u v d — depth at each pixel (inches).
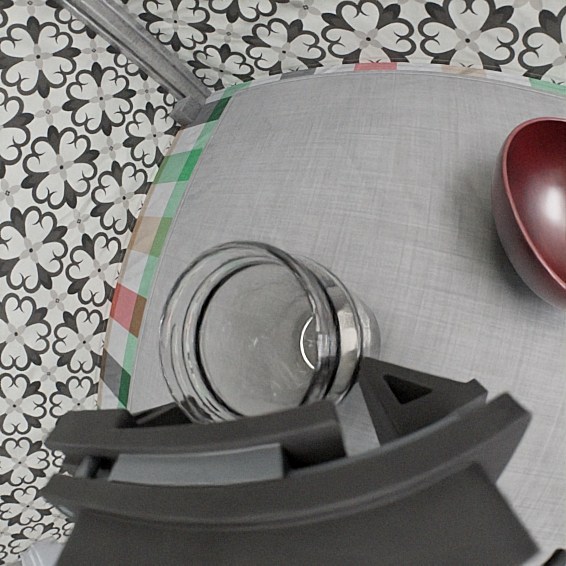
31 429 9.13
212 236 11.04
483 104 6.53
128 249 14.51
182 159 13.90
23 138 6.90
